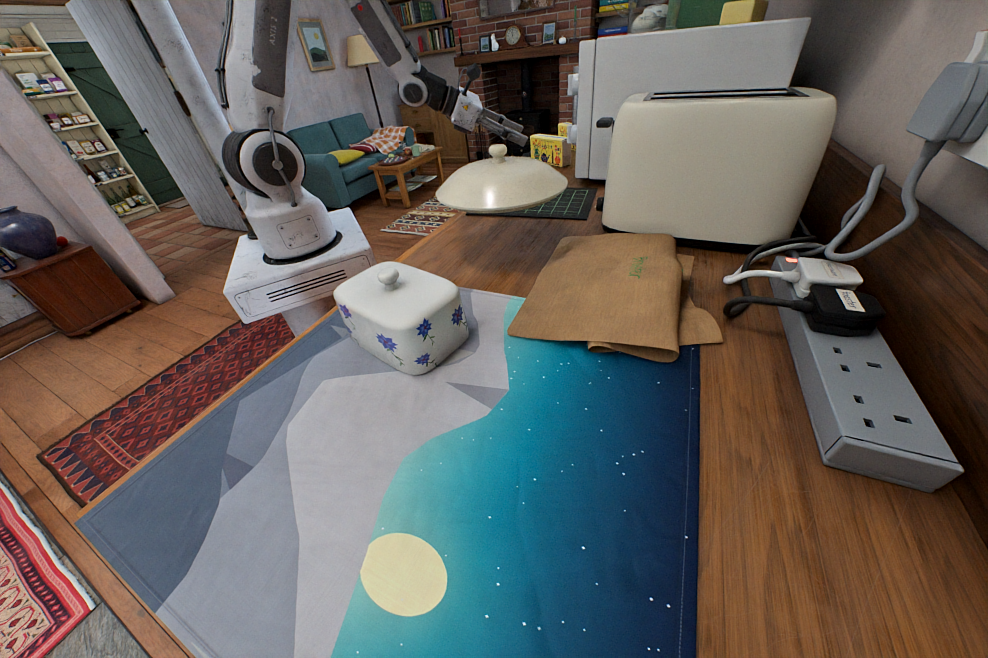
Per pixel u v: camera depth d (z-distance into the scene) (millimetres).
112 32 2576
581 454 263
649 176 464
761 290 404
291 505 251
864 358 270
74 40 3808
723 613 180
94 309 2177
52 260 1955
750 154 402
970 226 259
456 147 4713
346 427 304
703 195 449
